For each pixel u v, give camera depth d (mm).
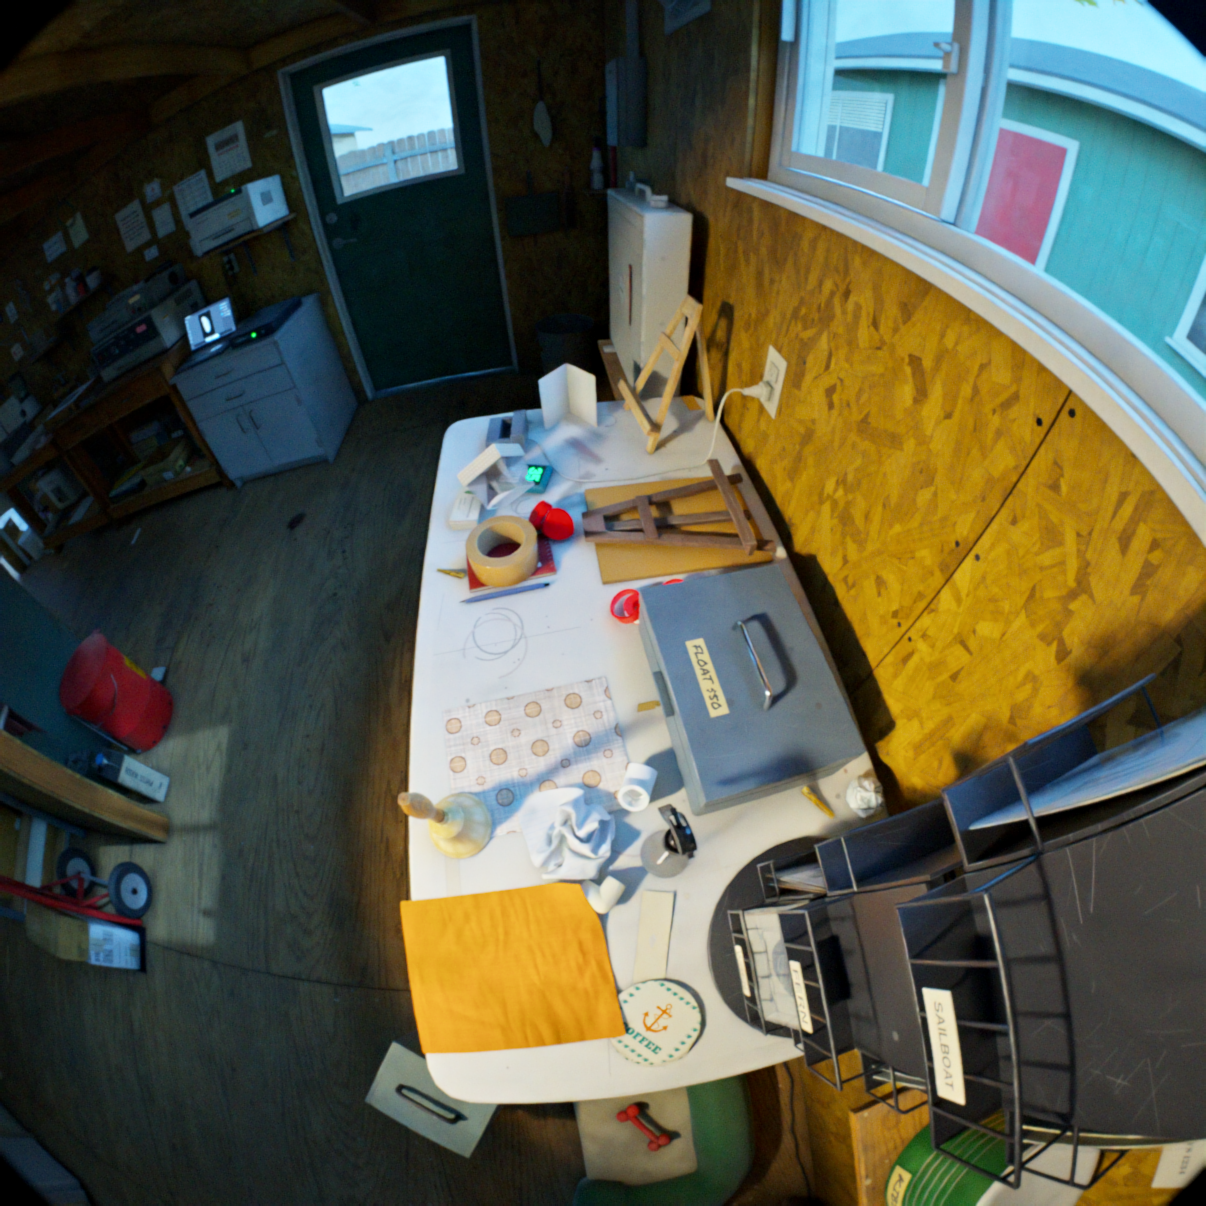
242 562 1802
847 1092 554
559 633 688
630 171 1297
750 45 393
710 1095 700
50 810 849
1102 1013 59
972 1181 106
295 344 1722
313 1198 465
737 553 758
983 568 368
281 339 1596
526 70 1178
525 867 507
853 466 567
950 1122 85
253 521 1956
